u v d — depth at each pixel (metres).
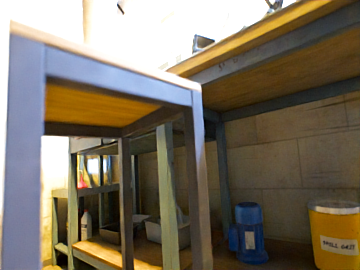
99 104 0.473
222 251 0.958
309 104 1.006
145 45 1.878
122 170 0.718
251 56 0.549
